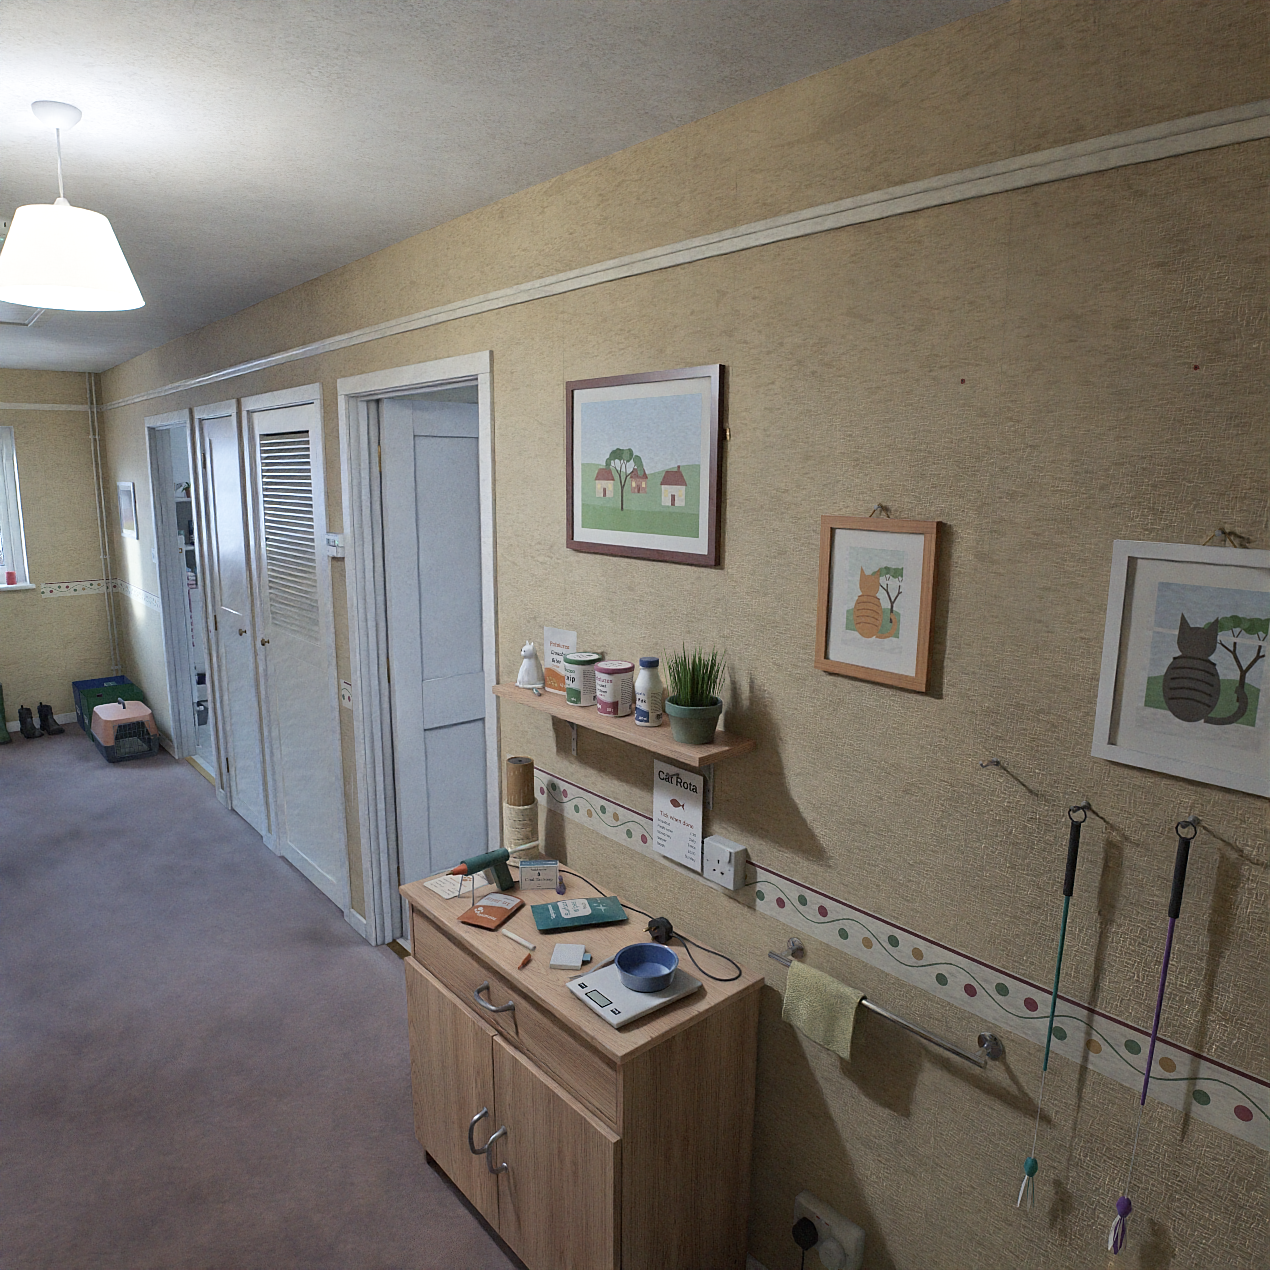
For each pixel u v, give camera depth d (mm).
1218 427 1058
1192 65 1025
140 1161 2198
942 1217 1498
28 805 4565
